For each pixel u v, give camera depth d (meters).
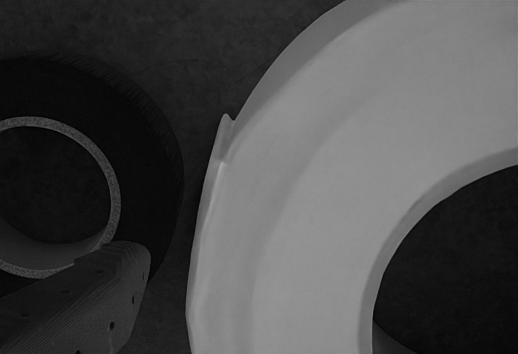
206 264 0.163
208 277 0.164
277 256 0.162
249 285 0.164
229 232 0.161
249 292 0.164
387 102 0.153
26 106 0.190
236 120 0.197
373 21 0.150
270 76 0.184
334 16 0.183
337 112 0.154
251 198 0.159
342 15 0.175
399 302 0.223
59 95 0.189
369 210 0.160
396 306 0.224
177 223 0.218
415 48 0.151
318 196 0.159
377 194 0.159
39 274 0.201
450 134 0.155
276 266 0.163
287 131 0.156
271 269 0.163
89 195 0.216
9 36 0.204
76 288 0.131
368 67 0.152
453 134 0.155
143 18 0.203
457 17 0.149
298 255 0.162
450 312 0.224
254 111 0.160
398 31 0.150
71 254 0.209
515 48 0.150
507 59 0.151
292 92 0.154
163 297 0.224
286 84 0.154
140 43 0.205
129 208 0.196
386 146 0.156
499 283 0.222
